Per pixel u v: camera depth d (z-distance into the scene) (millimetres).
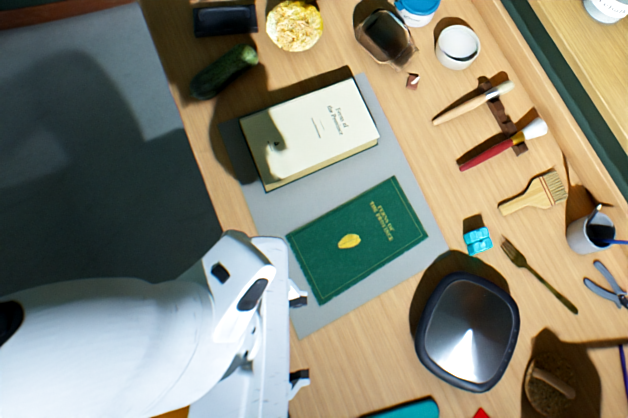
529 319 1024
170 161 1760
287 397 529
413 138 1122
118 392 388
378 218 1020
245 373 484
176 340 420
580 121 1174
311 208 994
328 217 994
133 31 1921
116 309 387
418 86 1182
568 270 1092
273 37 1064
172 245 1652
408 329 952
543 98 1207
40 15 1811
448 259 1030
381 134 1102
